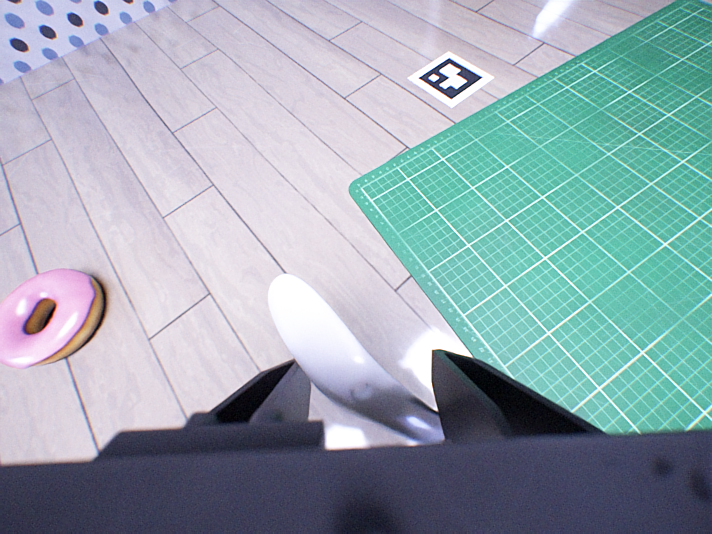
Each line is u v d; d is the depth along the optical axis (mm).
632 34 356
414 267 250
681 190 261
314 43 407
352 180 299
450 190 281
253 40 422
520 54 361
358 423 206
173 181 318
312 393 217
